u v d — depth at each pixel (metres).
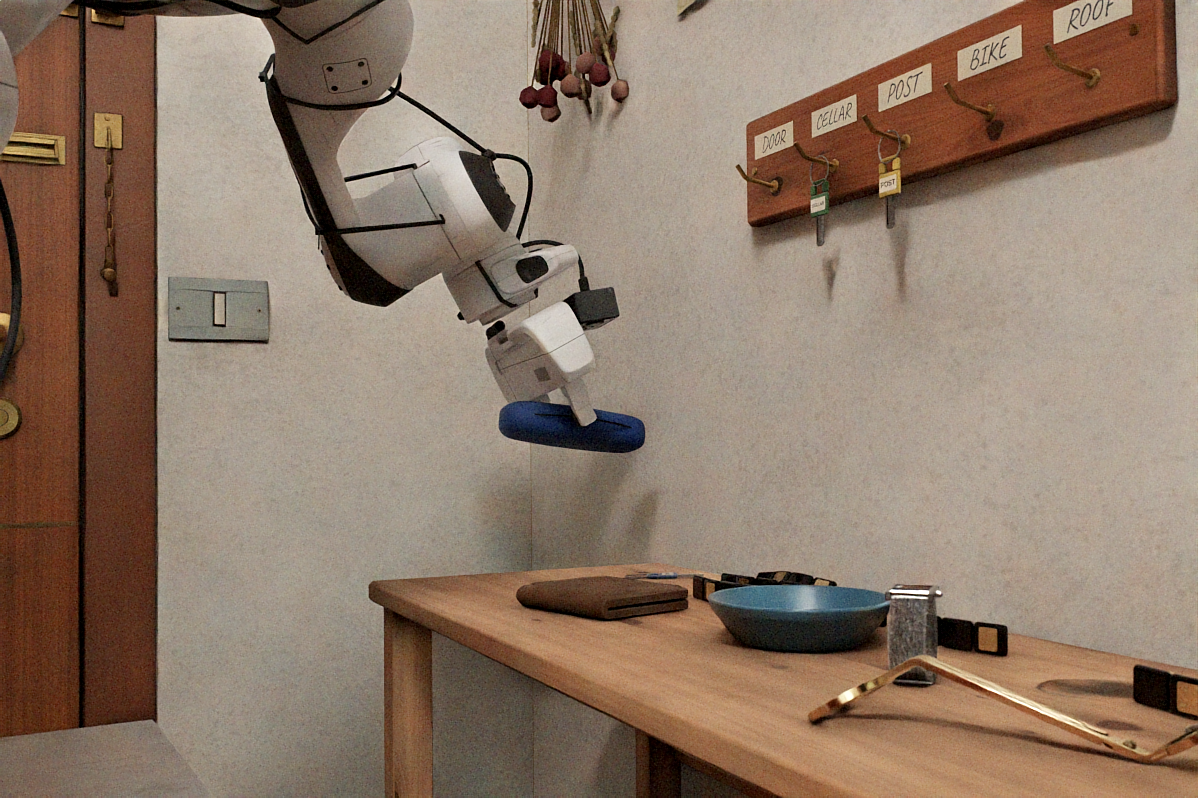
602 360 1.446
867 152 0.957
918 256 0.928
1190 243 0.709
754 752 0.527
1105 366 0.765
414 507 1.582
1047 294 0.809
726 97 1.187
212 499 1.471
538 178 1.631
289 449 1.513
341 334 1.546
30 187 1.377
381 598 1.094
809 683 0.657
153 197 1.439
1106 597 0.764
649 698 0.624
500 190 1.097
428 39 1.608
